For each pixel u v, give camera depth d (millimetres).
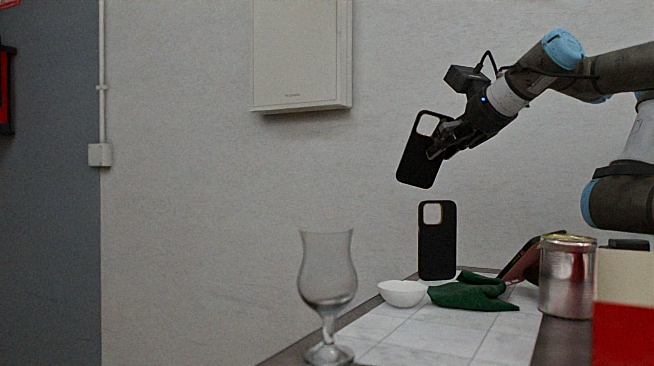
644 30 1039
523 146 1160
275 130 1511
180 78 1706
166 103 1741
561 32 674
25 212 2184
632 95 1051
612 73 669
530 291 806
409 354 518
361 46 1364
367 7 1353
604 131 1078
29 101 2158
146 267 1803
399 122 1312
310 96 1359
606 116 1075
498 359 504
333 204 1414
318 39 1344
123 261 1865
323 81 1338
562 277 652
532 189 1151
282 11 1401
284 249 1500
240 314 1588
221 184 1621
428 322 633
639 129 789
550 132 1131
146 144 1795
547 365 492
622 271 595
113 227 1891
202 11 1652
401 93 1308
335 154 1409
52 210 2085
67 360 2047
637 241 838
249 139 1561
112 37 1880
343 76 1328
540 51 682
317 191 1440
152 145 1779
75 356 2019
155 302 1782
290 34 1389
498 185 1189
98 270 1939
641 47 639
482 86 821
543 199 1140
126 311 1861
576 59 663
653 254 579
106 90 1901
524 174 1160
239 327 1591
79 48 1980
